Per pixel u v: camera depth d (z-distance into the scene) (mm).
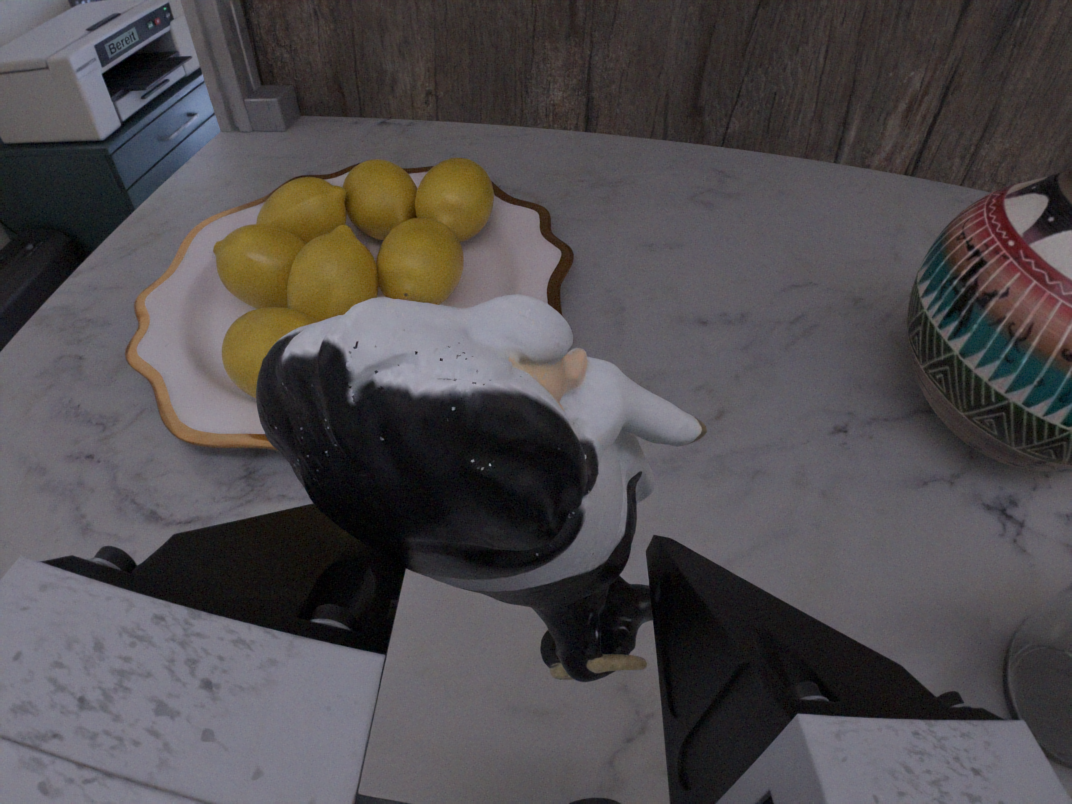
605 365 93
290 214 412
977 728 74
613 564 112
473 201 420
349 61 585
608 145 576
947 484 327
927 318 307
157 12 1281
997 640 265
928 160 532
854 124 528
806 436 352
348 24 556
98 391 383
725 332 409
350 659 63
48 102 1162
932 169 537
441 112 609
